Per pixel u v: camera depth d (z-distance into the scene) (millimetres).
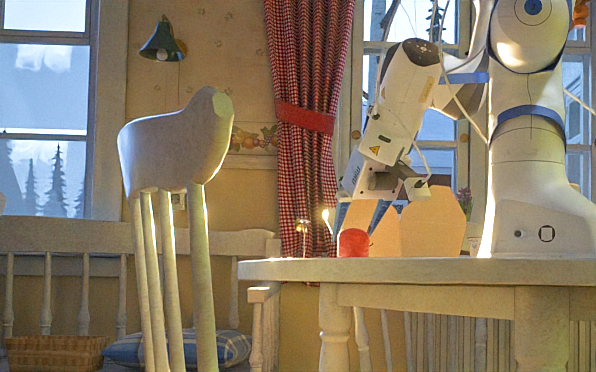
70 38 2891
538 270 923
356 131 2794
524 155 1094
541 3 1029
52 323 2674
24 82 2890
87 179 2756
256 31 2766
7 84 2886
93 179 2687
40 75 2894
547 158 1096
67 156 2883
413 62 1223
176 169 904
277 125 2675
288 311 2718
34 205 2867
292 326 2716
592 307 1052
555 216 1054
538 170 1090
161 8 2752
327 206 2600
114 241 2554
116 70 2711
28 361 2088
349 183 1367
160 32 2514
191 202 887
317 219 2608
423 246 1589
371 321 2732
